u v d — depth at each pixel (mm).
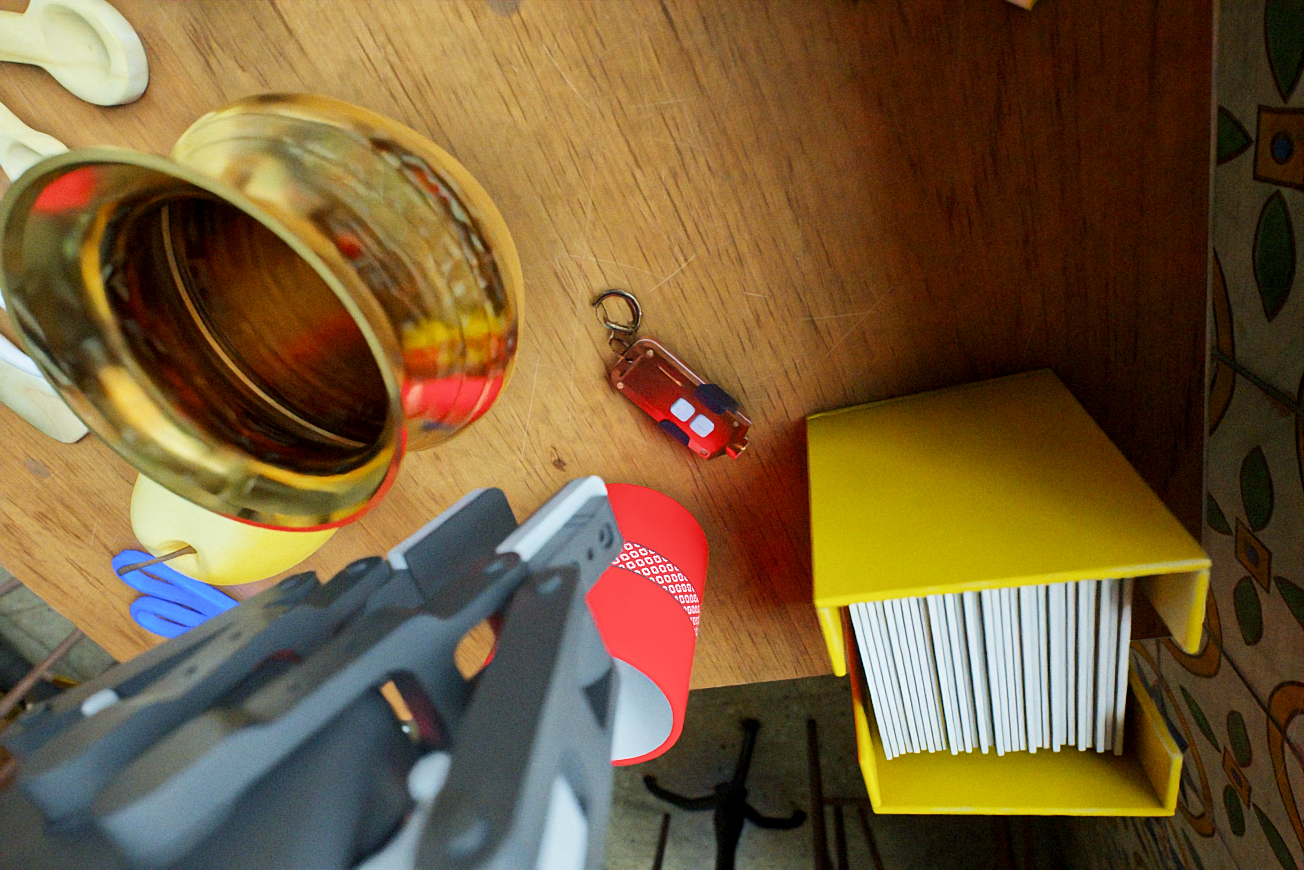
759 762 1701
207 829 78
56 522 390
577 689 91
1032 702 198
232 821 78
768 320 236
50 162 130
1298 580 272
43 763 89
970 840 1730
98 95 223
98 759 90
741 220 218
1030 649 186
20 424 345
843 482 208
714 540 301
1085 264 205
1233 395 284
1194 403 224
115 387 174
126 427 177
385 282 162
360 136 164
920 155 197
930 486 192
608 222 226
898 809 216
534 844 65
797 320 234
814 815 1360
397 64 210
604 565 146
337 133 163
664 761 1782
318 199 157
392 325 164
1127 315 212
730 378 252
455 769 73
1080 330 217
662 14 189
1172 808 189
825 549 184
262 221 136
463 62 206
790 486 276
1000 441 199
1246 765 373
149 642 451
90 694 124
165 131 237
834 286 224
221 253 219
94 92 222
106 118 239
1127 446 238
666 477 285
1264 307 246
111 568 407
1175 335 213
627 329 244
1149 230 197
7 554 420
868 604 189
